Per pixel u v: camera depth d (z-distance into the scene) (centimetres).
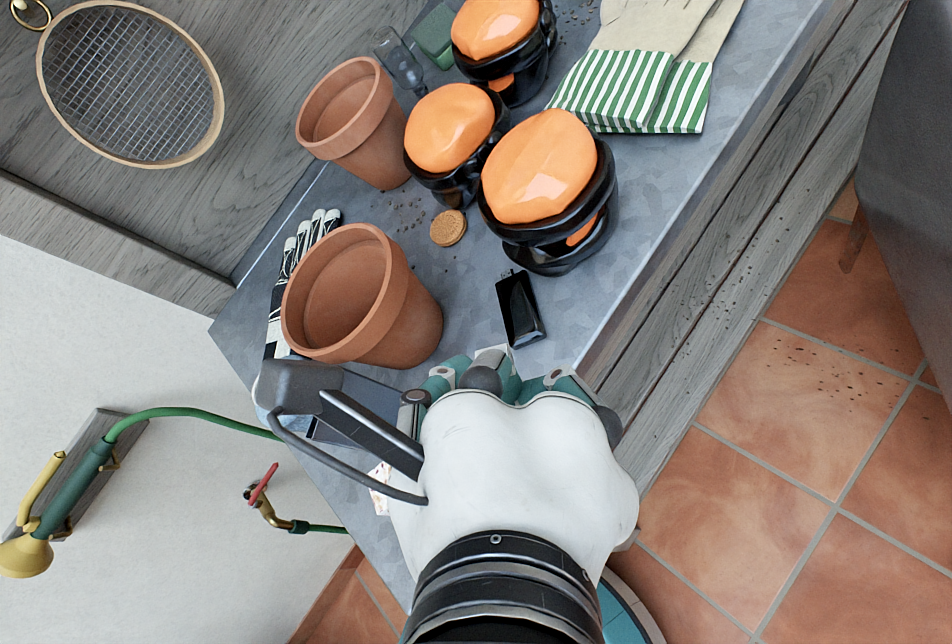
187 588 99.9
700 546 101.1
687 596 98.8
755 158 105.6
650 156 43.4
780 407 103.7
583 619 12.3
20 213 50.9
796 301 110.4
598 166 37.5
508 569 12.8
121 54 51.8
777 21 42.4
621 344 104.1
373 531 42.4
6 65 48.1
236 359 63.4
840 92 101.9
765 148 105.3
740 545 97.8
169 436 82.3
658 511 107.5
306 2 64.1
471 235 50.8
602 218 39.8
